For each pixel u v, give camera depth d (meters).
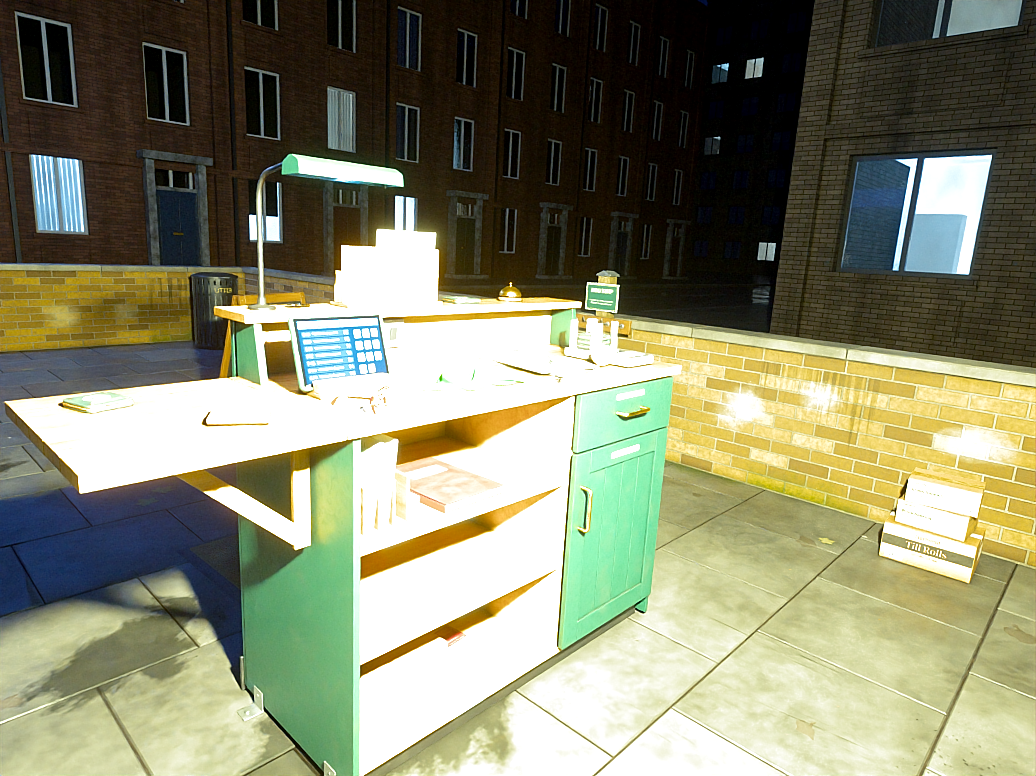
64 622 2.198
